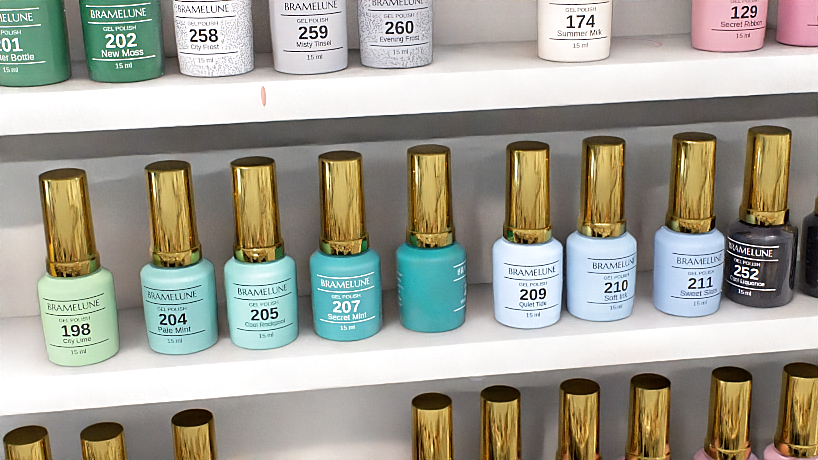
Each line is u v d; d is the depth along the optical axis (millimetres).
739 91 467
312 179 526
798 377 530
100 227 519
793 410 536
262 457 565
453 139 530
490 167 536
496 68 453
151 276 472
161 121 438
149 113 437
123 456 497
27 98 429
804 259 523
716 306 508
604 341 493
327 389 559
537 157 479
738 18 468
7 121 430
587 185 492
